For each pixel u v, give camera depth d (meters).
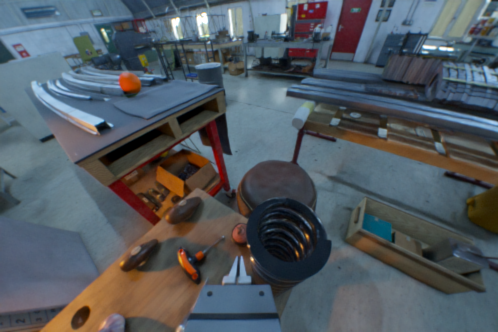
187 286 0.374
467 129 0.685
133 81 0.710
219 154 1.055
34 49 6.920
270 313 0.129
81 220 1.388
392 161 1.677
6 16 5.910
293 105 2.900
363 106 0.899
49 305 0.671
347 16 4.905
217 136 0.966
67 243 1.100
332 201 1.370
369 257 1.030
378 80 1.175
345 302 0.872
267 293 0.156
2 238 0.780
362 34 4.858
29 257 0.804
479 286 0.675
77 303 0.355
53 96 0.973
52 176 1.880
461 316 0.760
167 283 0.381
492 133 0.637
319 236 0.156
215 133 0.940
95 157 0.441
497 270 0.869
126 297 0.363
